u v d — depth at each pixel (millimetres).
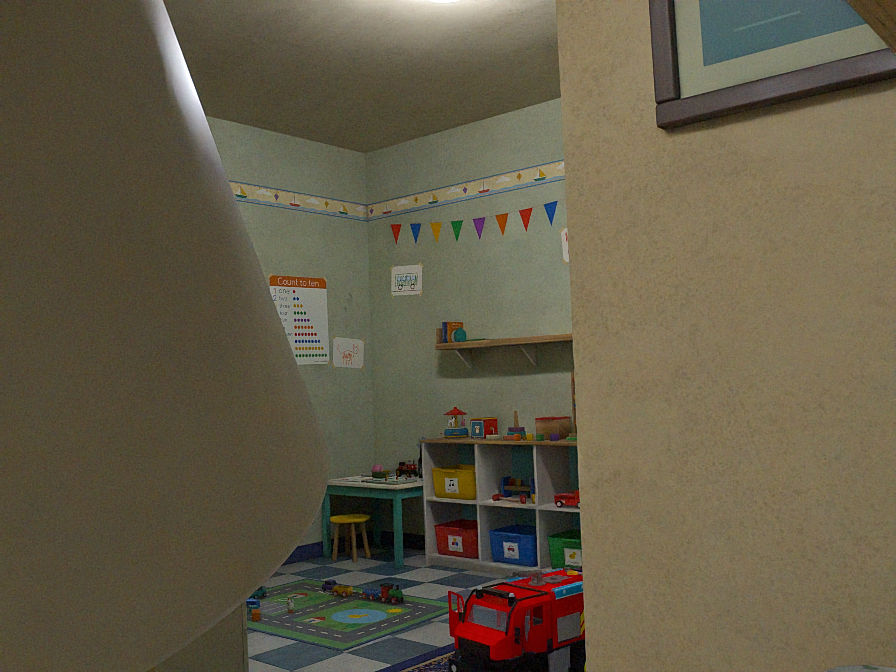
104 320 113
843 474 814
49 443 104
